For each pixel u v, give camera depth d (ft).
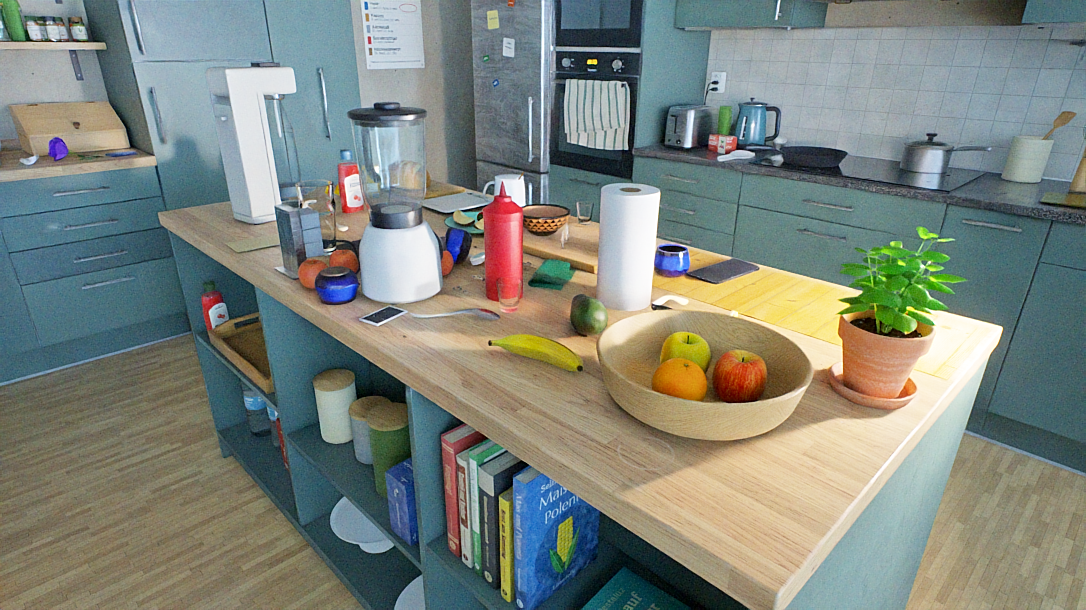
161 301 9.925
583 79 10.611
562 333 3.746
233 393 7.294
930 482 3.741
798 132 10.210
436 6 13.860
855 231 8.132
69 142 9.230
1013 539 6.339
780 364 3.083
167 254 9.786
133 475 7.156
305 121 10.614
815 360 3.452
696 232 9.856
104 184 8.951
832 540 2.289
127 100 9.427
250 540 6.243
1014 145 7.874
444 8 14.012
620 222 3.840
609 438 2.761
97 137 9.455
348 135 11.223
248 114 5.545
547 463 2.683
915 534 3.953
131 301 9.628
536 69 11.070
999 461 7.515
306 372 5.440
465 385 3.175
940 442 3.549
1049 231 6.766
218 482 7.052
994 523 6.547
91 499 6.783
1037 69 7.896
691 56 10.618
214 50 9.364
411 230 4.020
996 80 8.214
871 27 9.059
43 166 8.380
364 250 4.051
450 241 4.705
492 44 11.684
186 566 5.934
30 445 7.669
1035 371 7.153
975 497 6.917
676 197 9.942
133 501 6.757
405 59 13.693
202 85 9.388
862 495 2.437
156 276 9.769
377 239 3.993
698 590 3.562
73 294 9.078
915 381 3.247
